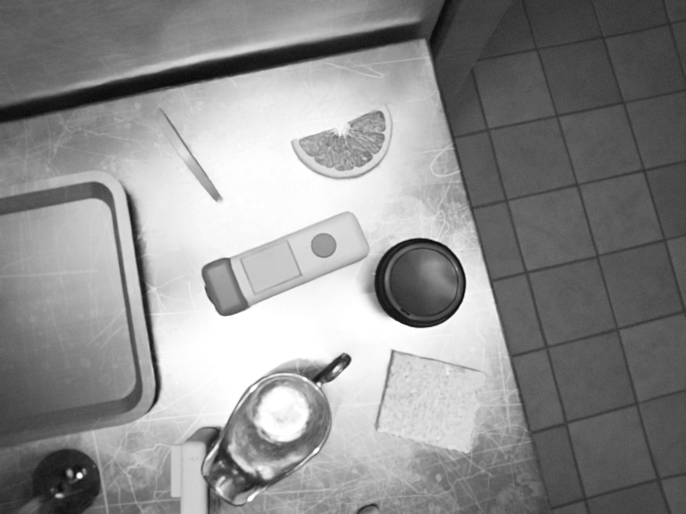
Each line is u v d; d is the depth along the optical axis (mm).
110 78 443
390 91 472
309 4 405
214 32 413
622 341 1338
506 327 1328
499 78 1406
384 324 447
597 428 1308
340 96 470
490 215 1360
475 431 440
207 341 439
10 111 456
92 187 436
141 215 449
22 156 450
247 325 442
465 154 1377
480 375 427
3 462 420
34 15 343
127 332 433
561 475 1289
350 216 428
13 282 433
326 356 442
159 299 441
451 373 426
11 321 429
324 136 456
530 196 1372
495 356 448
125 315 434
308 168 461
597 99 1413
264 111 465
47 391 424
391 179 463
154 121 459
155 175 453
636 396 1323
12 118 469
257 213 454
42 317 431
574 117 1404
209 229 450
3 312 430
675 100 1424
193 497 374
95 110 458
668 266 1367
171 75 463
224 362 437
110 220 443
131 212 449
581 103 1409
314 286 448
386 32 476
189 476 376
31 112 467
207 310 442
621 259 1363
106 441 425
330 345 443
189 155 407
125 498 421
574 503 1283
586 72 1421
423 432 419
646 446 1308
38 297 433
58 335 430
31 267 435
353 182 461
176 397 432
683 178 1398
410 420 420
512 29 1426
